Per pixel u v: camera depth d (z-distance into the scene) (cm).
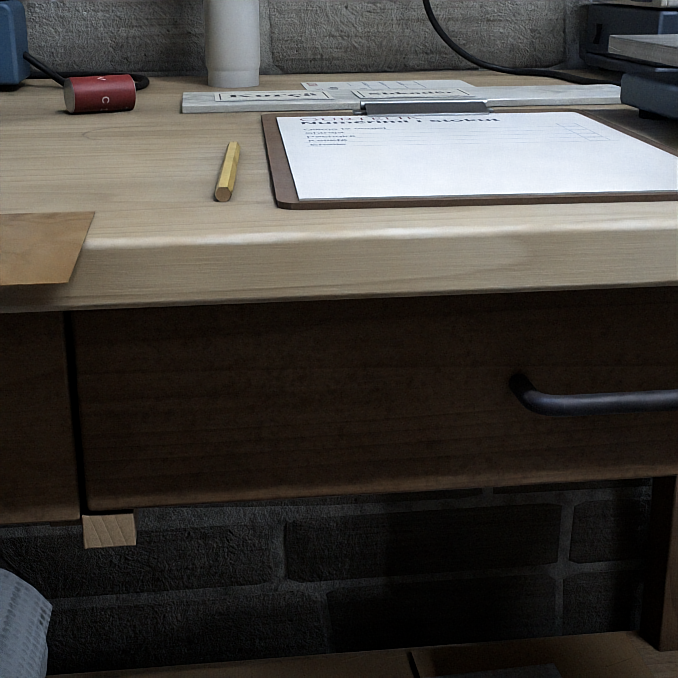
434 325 53.8
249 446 54.5
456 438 55.7
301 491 55.6
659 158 61.2
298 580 130.7
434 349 54.1
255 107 84.3
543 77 108.0
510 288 48.6
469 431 55.7
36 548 125.3
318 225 48.0
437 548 131.5
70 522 57.5
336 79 107.3
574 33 115.1
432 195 51.9
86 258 45.9
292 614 131.9
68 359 52.6
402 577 132.3
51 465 53.8
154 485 54.5
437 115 78.7
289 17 111.0
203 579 129.1
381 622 133.6
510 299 53.8
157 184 57.1
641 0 96.7
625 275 49.0
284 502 127.4
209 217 49.6
